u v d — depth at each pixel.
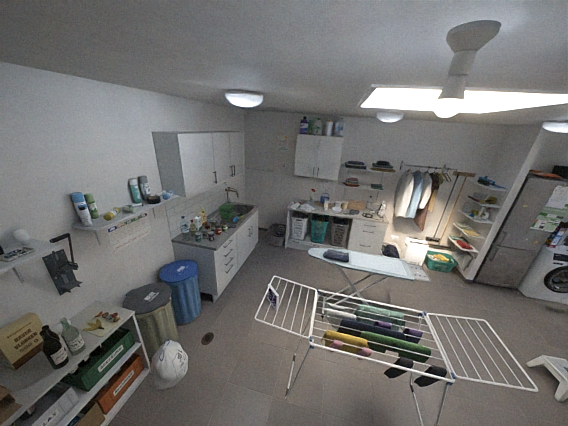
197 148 2.352
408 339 1.640
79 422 1.451
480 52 0.564
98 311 1.698
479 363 2.313
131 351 1.780
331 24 0.470
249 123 4.016
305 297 3.038
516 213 3.022
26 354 1.322
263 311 2.763
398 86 1.013
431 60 0.651
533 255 3.179
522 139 2.882
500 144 3.259
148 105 2.011
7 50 0.891
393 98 1.880
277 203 4.511
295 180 4.229
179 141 2.070
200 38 0.606
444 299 3.186
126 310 1.724
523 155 2.829
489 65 0.658
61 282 1.533
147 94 1.984
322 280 3.400
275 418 1.765
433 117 2.674
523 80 0.792
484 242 3.288
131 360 1.982
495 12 0.383
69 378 1.487
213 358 2.177
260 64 0.830
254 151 4.171
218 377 2.019
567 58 0.563
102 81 1.595
